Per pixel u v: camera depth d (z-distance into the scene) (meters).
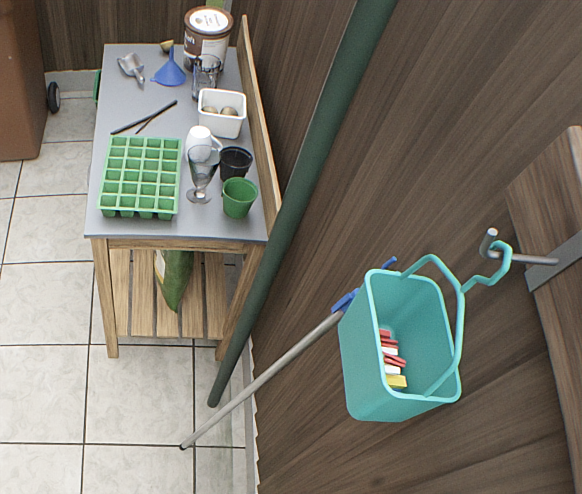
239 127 1.251
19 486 1.969
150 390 2.042
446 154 0.530
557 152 0.336
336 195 0.946
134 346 2.083
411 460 0.713
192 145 1.210
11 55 1.599
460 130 0.497
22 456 1.994
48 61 2.246
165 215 1.209
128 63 1.396
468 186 0.493
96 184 1.266
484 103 0.458
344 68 0.512
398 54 0.619
